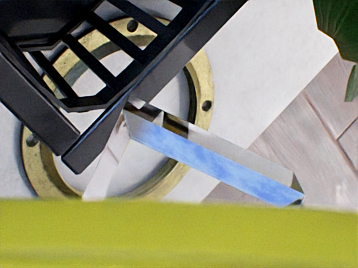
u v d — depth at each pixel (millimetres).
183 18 429
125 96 422
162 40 427
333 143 1812
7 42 414
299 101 1702
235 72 545
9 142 474
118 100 421
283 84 572
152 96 430
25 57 429
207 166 215
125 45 436
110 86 423
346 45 275
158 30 432
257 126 575
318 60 581
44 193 497
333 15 275
